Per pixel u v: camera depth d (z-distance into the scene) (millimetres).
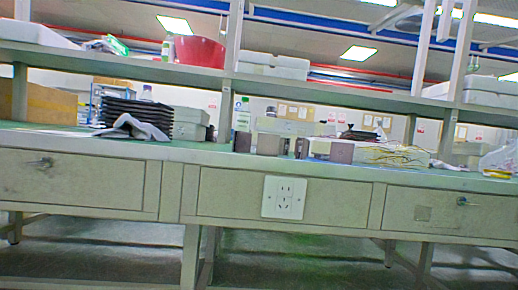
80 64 1048
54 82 5095
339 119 5702
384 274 1308
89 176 376
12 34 854
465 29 1028
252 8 1842
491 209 444
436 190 431
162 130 663
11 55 1023
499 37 3586
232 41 946
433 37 2011
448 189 432
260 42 4706
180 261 1212
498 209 445
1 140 357
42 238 1291
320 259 1403
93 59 899
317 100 1263
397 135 5871
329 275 1235
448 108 1072
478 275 1421
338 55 4923
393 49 4373
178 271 1122
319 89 983
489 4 2886
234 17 939
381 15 3356
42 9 4317
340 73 5441
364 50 4531
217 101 5424
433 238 439
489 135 6085
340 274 1257
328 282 1168
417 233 435
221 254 1332
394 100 1016
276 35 4327
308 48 4740
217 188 396
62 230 1411
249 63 949
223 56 1052
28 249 1168
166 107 677
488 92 1045
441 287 1015
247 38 4588
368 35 1934
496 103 1051
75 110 1581
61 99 1455
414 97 1022
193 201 394
